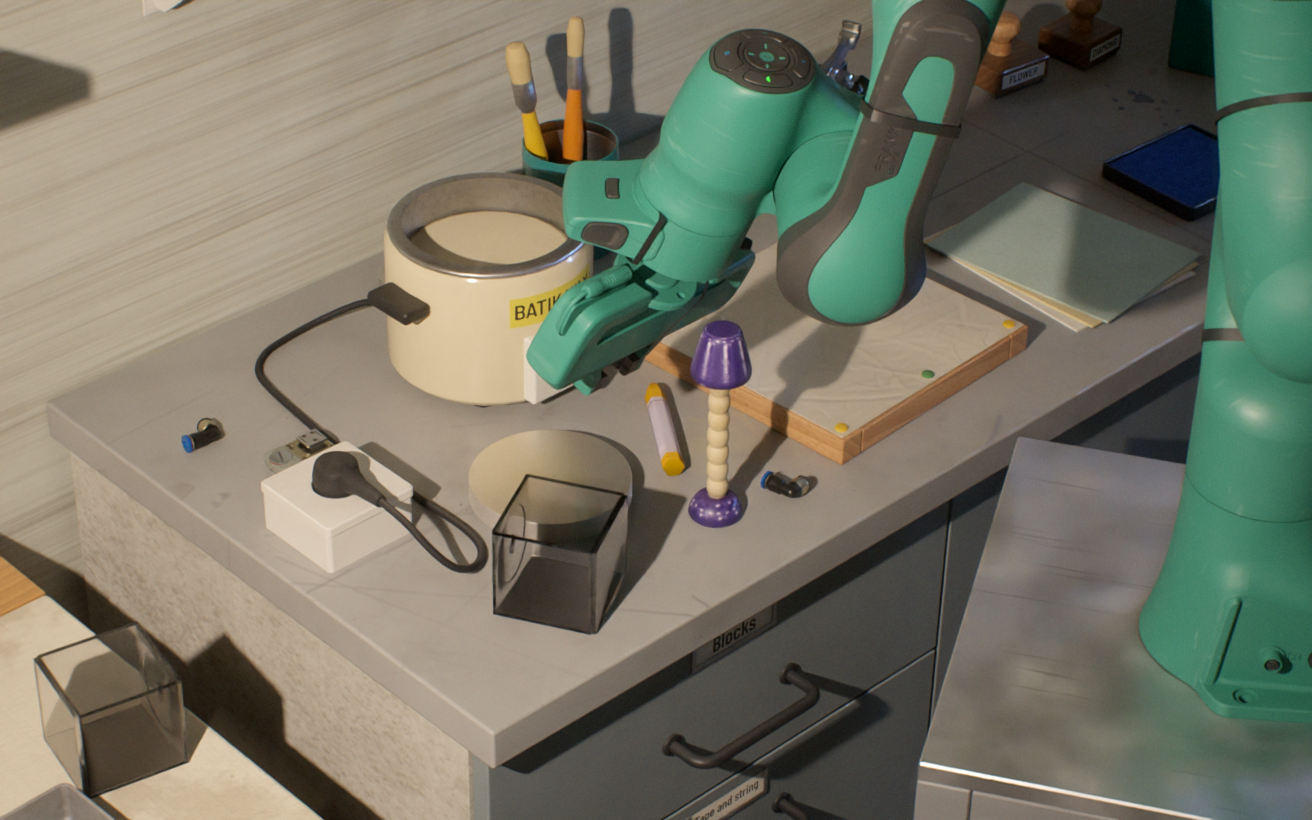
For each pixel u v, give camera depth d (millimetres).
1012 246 2551
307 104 2413
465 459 2286
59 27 2200
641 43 2672
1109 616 2077
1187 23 2813
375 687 2136
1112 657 2039
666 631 2109
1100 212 2614
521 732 2036
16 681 2118
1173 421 2548
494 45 2538
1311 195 1768
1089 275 2511
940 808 1961
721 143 1945
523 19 2549
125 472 2288
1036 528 2164
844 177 1889
